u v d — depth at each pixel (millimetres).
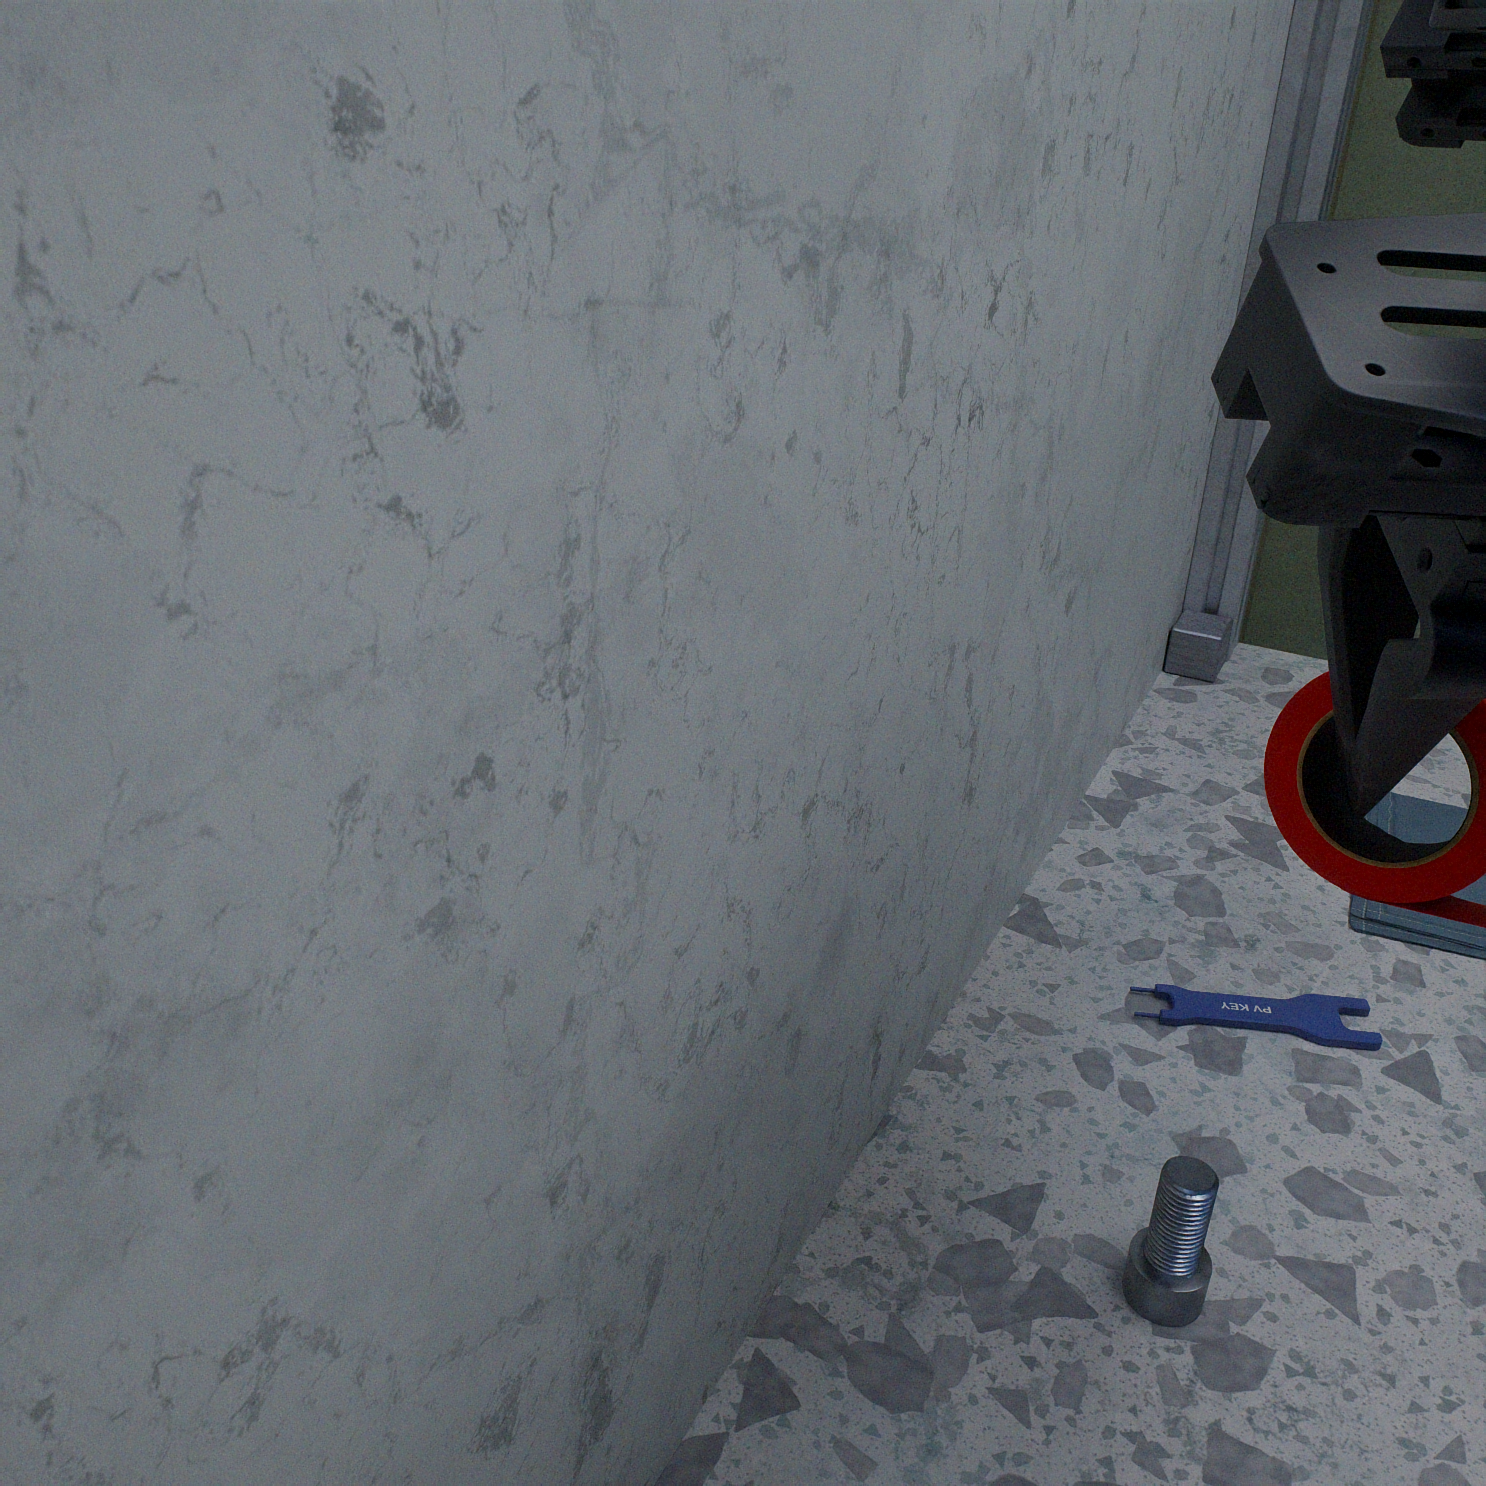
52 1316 195
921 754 500
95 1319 202
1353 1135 572
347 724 219
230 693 195
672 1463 445
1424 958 677
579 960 307
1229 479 922
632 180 251
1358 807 272
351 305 197
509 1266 314
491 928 271
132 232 163
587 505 264
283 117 179
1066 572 632
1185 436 816
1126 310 609
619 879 314
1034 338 497
